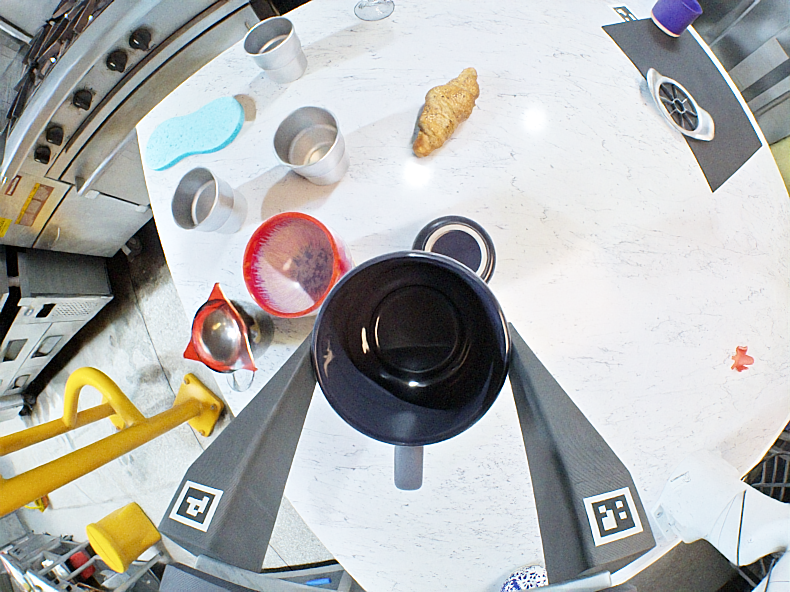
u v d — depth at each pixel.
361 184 0.415
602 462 0.061
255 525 0.068
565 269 0.386
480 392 0.135
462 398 0.154
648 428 0.362
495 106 0.400
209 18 0.474
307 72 0.430
